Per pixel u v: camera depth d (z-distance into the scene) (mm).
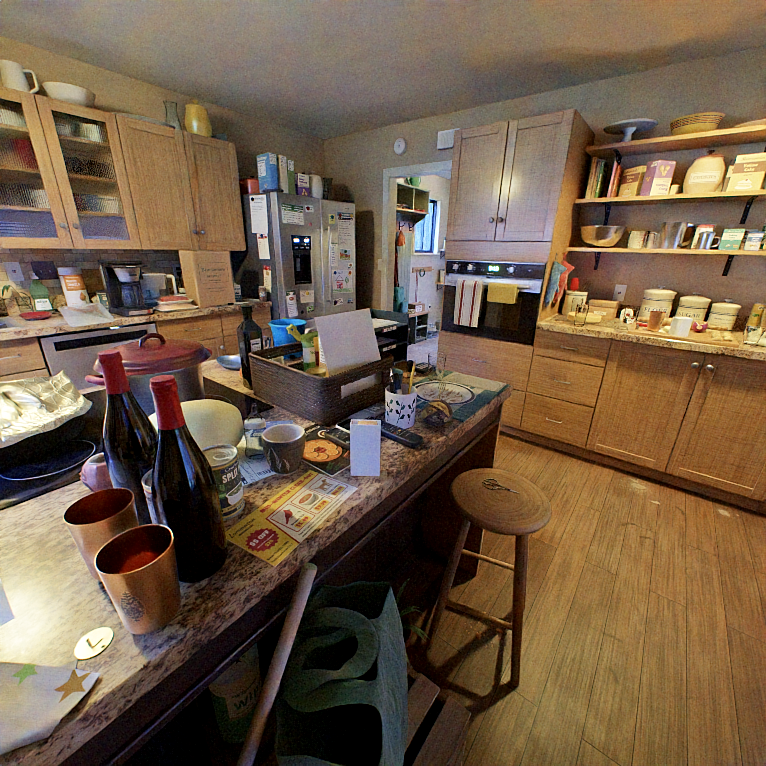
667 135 2301
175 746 889
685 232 2226
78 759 412
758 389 1914
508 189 2378
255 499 695
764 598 1570
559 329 2396
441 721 838
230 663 555
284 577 573
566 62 2207
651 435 2267
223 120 3080
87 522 522
